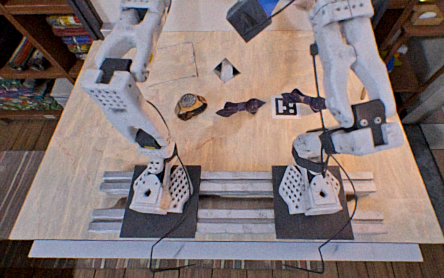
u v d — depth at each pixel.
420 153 1.482
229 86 0.606
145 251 0.431
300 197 0.406
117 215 0.420
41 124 1.638
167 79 0.621
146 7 0.288
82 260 1.229
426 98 1.338
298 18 0.667
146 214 0.414
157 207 0.351
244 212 0.418
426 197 0.464
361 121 0.218
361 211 0.415
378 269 1.188
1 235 1.294
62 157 0.520
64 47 1.160
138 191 0.361
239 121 0.556
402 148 0.515
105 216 0.420
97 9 0.648
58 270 1.213
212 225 0.409
